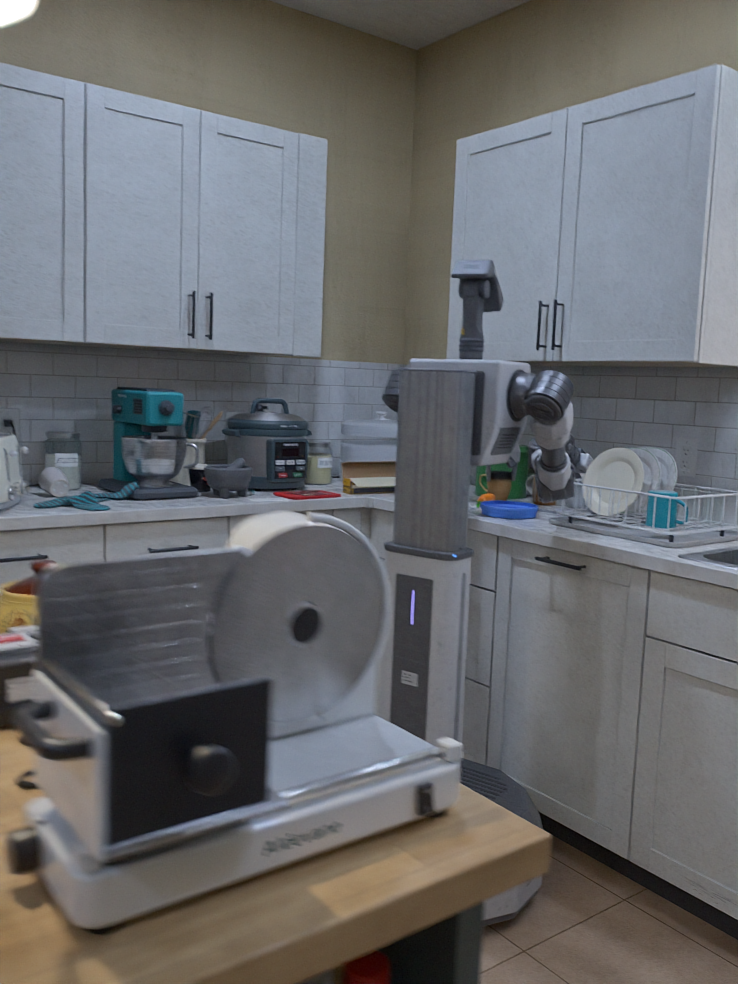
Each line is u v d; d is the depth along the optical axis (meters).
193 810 0.616
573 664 2.408
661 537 2.423
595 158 2.642
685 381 2.786
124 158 2.753
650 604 2.192
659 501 2.376
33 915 0.637
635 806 2.250
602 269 2.636
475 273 2.150
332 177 3.592
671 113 2.430
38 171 2.605
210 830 0.655
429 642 2.085
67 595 0.688
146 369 3.203
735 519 2.444
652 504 2.390
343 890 0.683
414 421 2.086
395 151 3.766
